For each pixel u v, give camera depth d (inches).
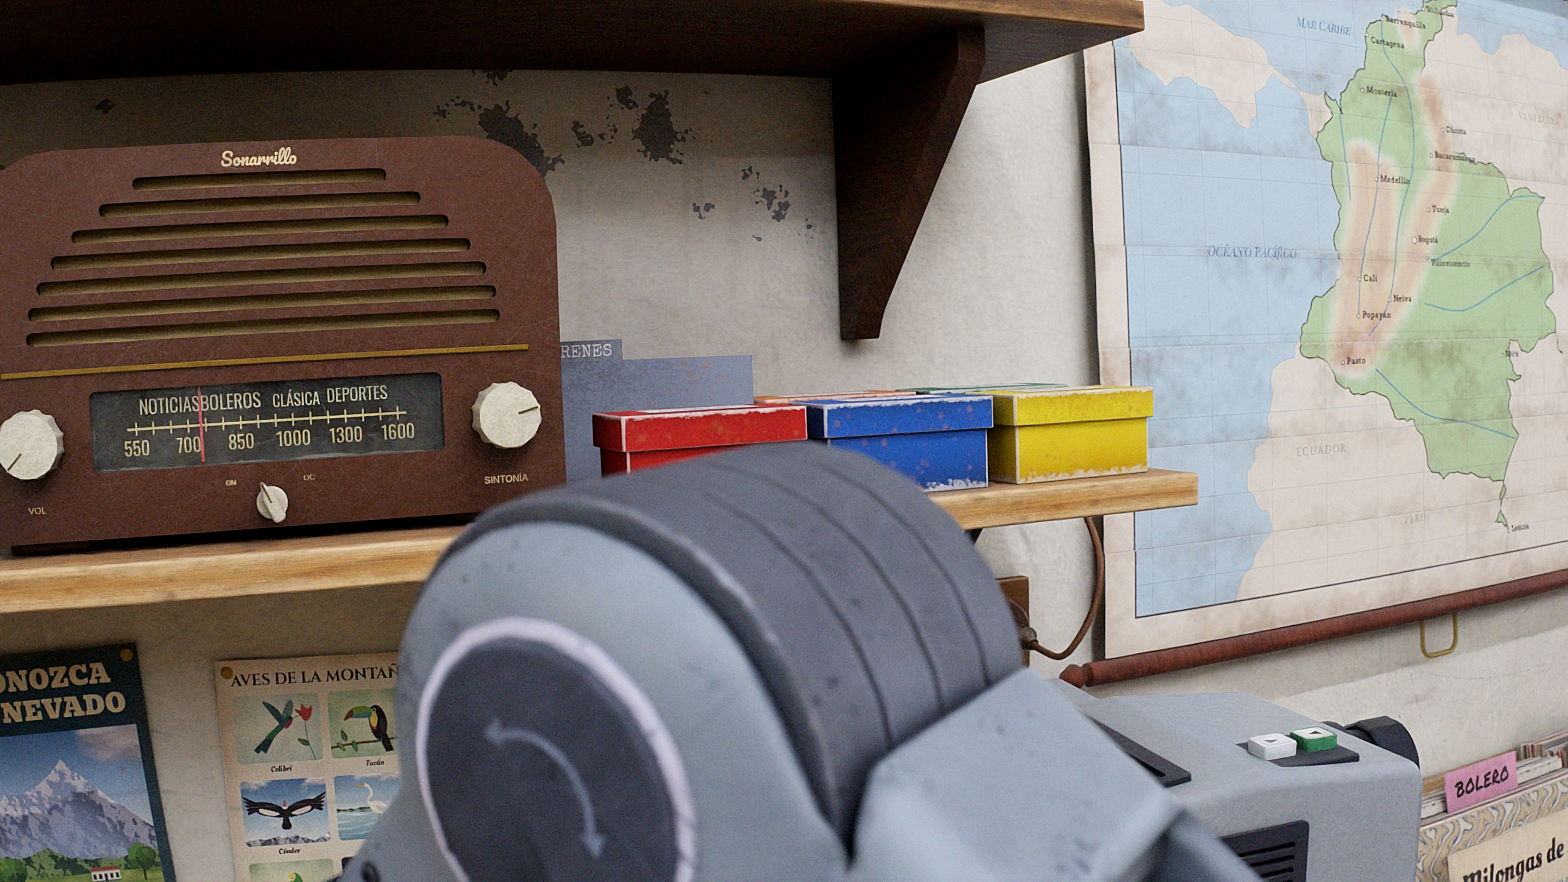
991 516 34.72
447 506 31.02
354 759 39.88
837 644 8.36
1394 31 54.53
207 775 38.15
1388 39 54.38
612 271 42.52
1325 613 53.81
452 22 33.84
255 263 28.90
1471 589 57.74
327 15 31.77
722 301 44.04
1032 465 36.36
